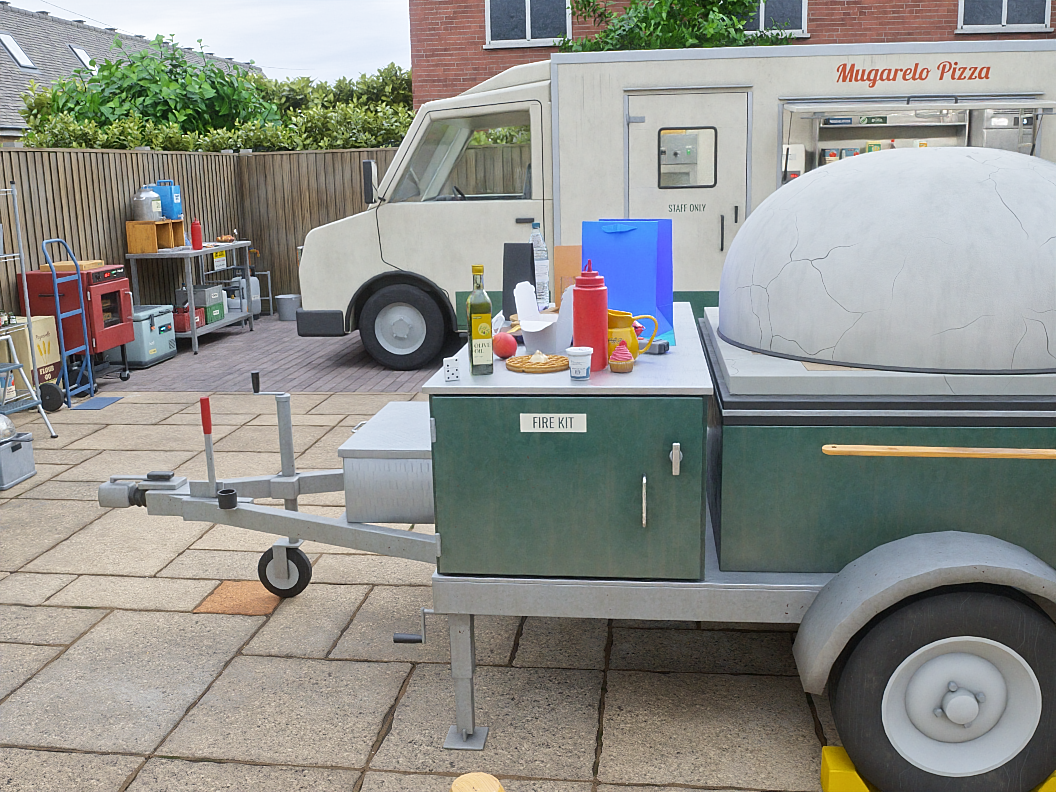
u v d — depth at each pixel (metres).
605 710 2.888
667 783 2.532
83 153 8.200
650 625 3.421
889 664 2.287
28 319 6.685
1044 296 2.421
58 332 7.268
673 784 2.525
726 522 2.546
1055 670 2.236
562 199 7.383
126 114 13.748
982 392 2.456
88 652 3.310
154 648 3.333
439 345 7.864
